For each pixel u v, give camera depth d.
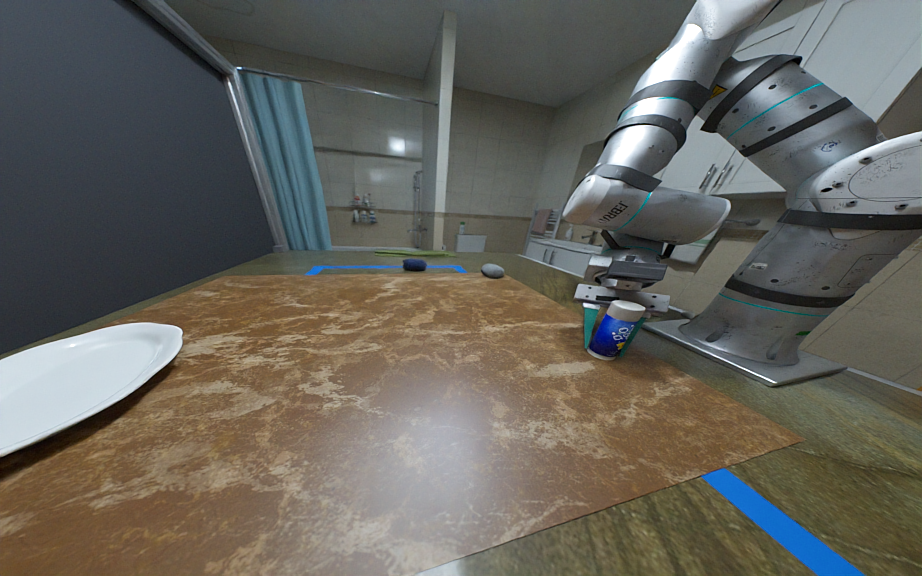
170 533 0.161
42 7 0.384
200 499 0.180
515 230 3.075
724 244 1.293
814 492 0.210
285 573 0.147
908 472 0.233
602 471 0.217
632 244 0.426
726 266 1.290
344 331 0.435
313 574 0.147
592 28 1.414
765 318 0.381
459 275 0.876
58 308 0.383
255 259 0.946
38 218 0.367
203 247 0.689
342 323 0.465
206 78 0.739
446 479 0.203
